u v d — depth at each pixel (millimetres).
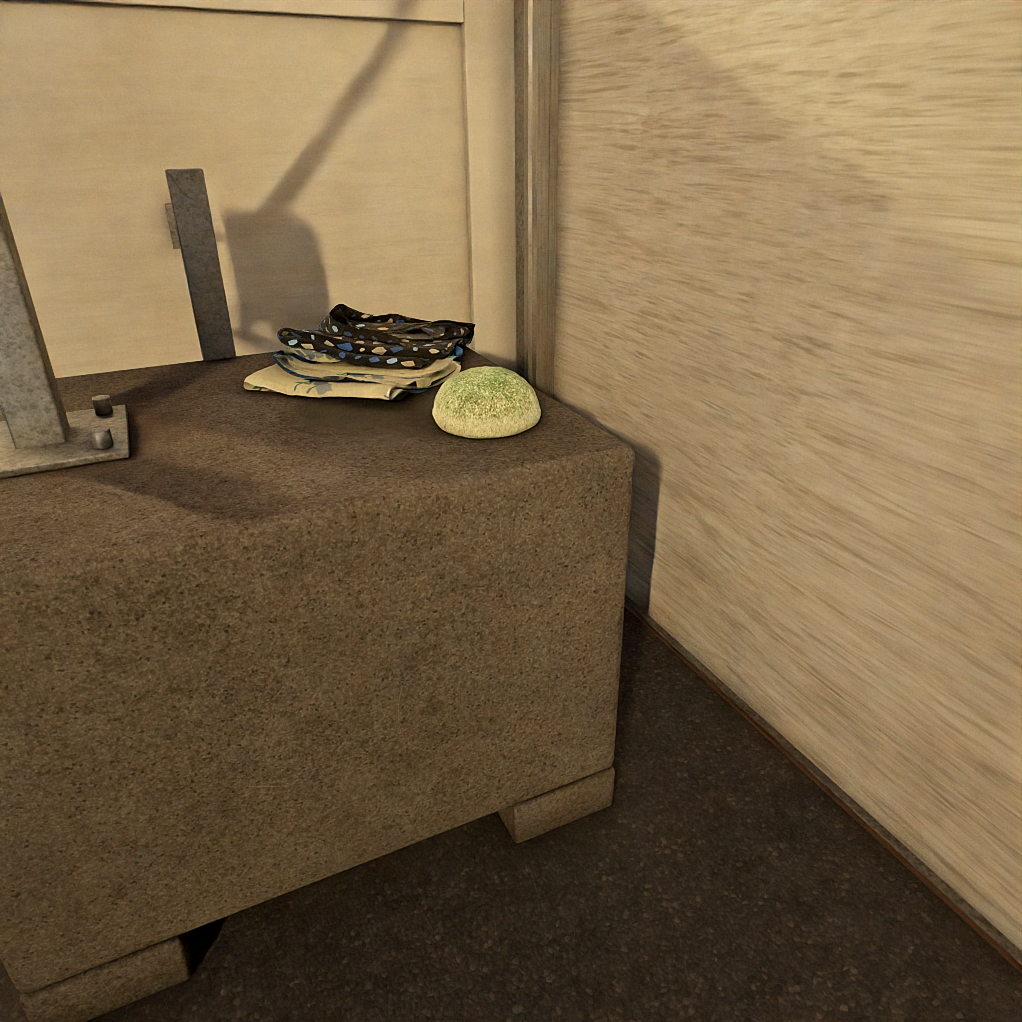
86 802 590
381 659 657
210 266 906
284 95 1071
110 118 981
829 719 901
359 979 715
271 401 807
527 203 1242
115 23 946
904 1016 680
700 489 1044
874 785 858
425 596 649
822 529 846
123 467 653
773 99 791
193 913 683
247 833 672
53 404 670
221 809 649
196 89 1016
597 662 778
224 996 703
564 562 702
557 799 842
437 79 1168
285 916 773
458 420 697
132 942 666
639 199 1034
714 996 698
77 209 1001
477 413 689
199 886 673
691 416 1029
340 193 1161
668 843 847
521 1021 680
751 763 951
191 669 582
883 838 848
